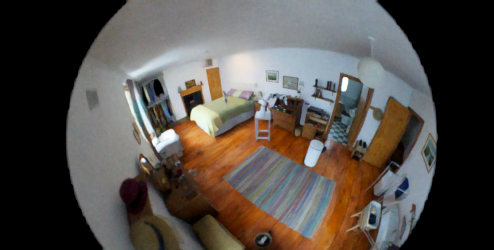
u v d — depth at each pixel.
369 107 1.736
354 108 3.294
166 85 3.542
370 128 1.918
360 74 0.607
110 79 0.454
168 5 0.174
